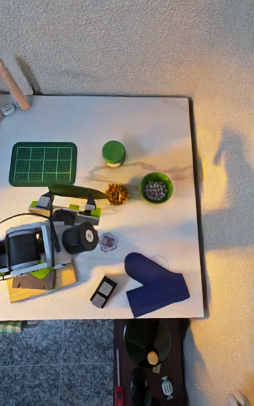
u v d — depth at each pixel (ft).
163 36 2.393
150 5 2.100
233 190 2.085
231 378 2.127
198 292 2.645
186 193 2.910
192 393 3.276
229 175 2.163
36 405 4.844
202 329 2.865
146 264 2.669
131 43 2.470
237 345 2.010
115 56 2.632
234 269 2.061
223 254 2.285
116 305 2.587
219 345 2.373
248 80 1.841
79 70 2.830
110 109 3.150
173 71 2.851
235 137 2.049
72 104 3.150
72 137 3.038
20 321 2.668
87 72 2.861
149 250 2.736
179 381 3.539
